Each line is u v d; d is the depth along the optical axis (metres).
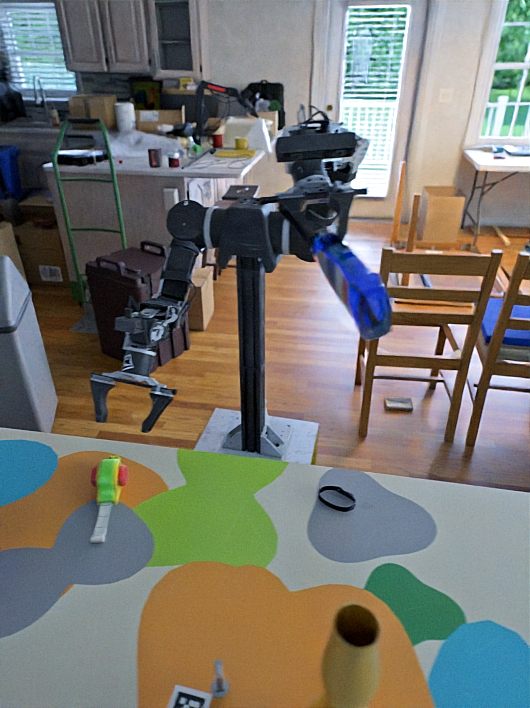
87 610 0.783
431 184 5.064
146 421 0.970
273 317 3.408
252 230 1.160
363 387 2.346
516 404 2.559
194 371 2.823
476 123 4.734
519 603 0.794
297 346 3.066
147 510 0.951
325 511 0.949
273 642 0.740
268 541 0.890
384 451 2.252
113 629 0.757
